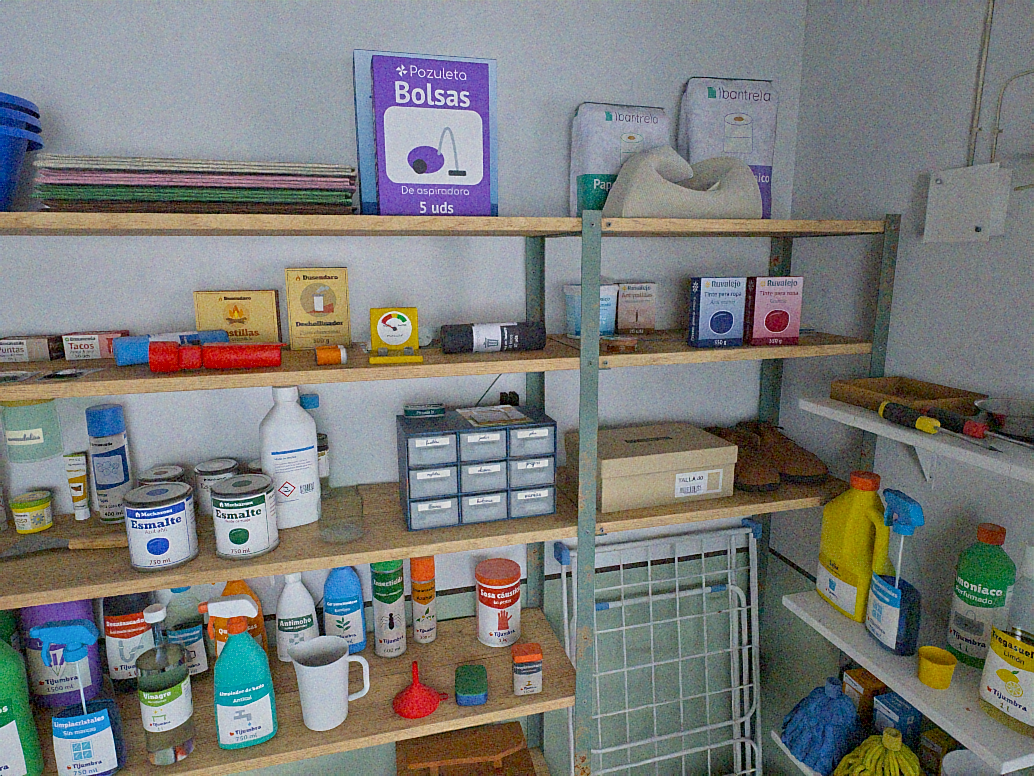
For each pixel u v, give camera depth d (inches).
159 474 49.67
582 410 46.50
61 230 38.54
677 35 57.83
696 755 74.71
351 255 53.99
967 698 41.32
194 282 51.26
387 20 51.37
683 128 56.01
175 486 43.98
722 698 74.10
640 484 51.40
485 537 46.65
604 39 56.19
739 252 63.69
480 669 52.81
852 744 51.55
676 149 59.84
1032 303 42.40
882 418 44.35
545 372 60.70
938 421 40.26
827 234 56.24
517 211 57.00
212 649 57.28
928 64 48.61
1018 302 43.27
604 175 52.06
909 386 51.07
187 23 47.82
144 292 50.47
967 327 46.90
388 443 57.95
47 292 48.76
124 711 49.92
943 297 48.60
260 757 45.27
